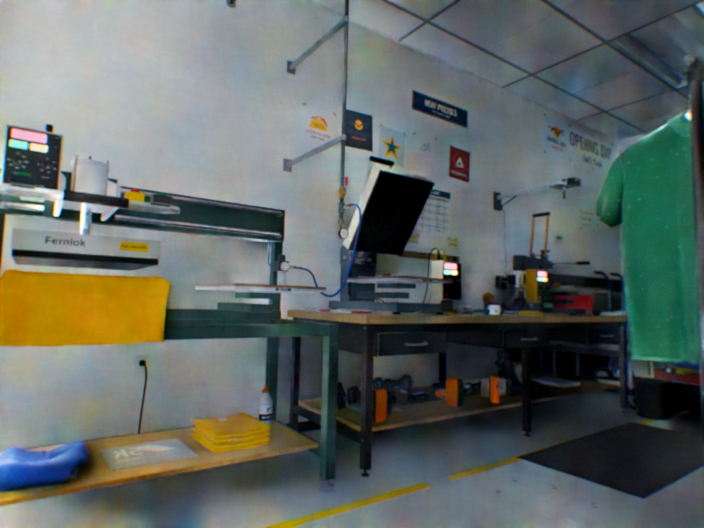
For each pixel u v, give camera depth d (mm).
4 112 2040
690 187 1272
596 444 2686
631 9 2992
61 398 2101
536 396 3062
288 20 2902
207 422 2028
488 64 3729
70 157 2176
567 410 3557
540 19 3120
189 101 2514
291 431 2182
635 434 2923
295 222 2849
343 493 1920
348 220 3081
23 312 1343
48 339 1369
